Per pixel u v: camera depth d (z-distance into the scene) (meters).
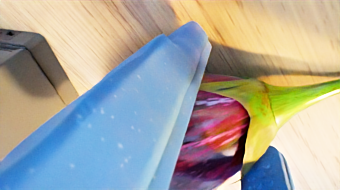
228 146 0.071
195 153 0.069
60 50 0.132
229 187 0.173
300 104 0.076
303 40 0.074
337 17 0.066
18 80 0.117
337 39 0.070
